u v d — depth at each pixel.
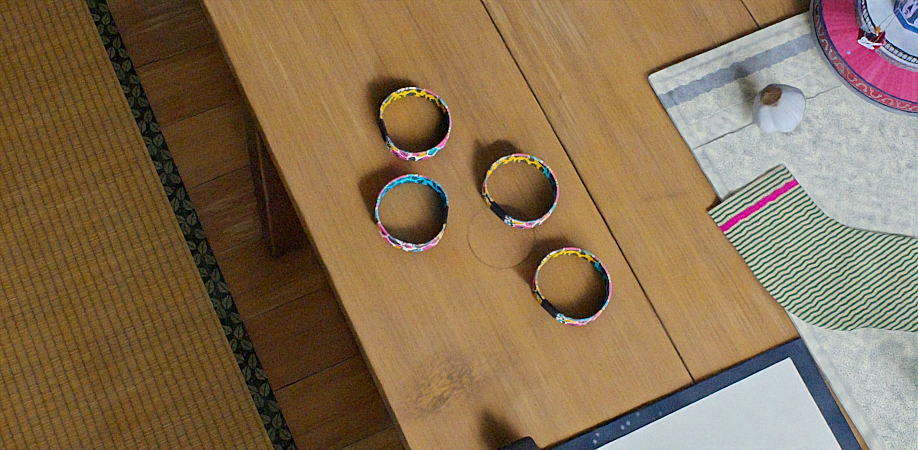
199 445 1.575
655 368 0.942
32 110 1.742
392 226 0.965
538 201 0.989
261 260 1.694
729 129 1.034
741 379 0.944
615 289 0.965
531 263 0.966
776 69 1.066
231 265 1.686
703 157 1.020
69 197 1.694
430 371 0.920
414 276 0.950
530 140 1.012
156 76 1.793
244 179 1.742
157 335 1.629
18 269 1.643
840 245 0.998
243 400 1.606
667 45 1.067
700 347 0.954
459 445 0.899
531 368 0.930
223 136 1.765
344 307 0.935
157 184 1.718
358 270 0.946
